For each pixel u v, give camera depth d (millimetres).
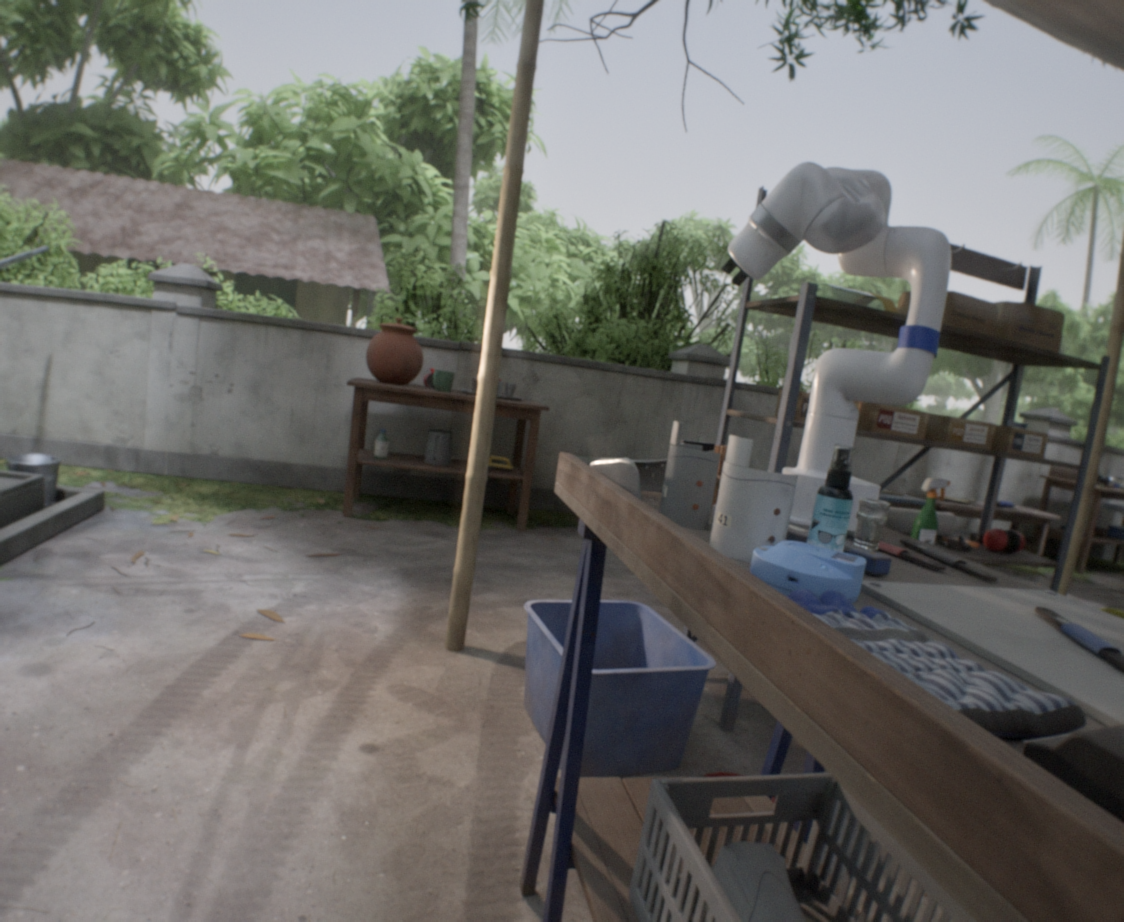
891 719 323
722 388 4754
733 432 4837
